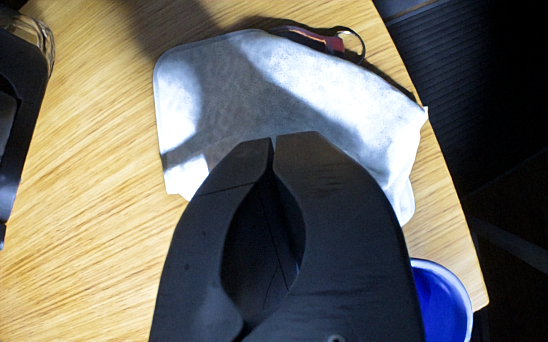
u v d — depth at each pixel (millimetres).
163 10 258
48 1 268
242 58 239
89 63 267
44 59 172
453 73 1047
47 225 280
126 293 275
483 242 1072
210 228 102
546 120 1019
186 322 81
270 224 130
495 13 1016
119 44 263
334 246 89
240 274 108
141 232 270
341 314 76
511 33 1014
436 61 1050
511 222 1058
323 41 242
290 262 154
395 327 71
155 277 271
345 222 94
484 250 1073
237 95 240
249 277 117
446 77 1050
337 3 246
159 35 260
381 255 84
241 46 241
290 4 249
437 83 1055
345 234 91
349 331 73
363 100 226
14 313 292
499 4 1011
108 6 262
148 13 259
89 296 279
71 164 273
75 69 268
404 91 245
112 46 264
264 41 232
